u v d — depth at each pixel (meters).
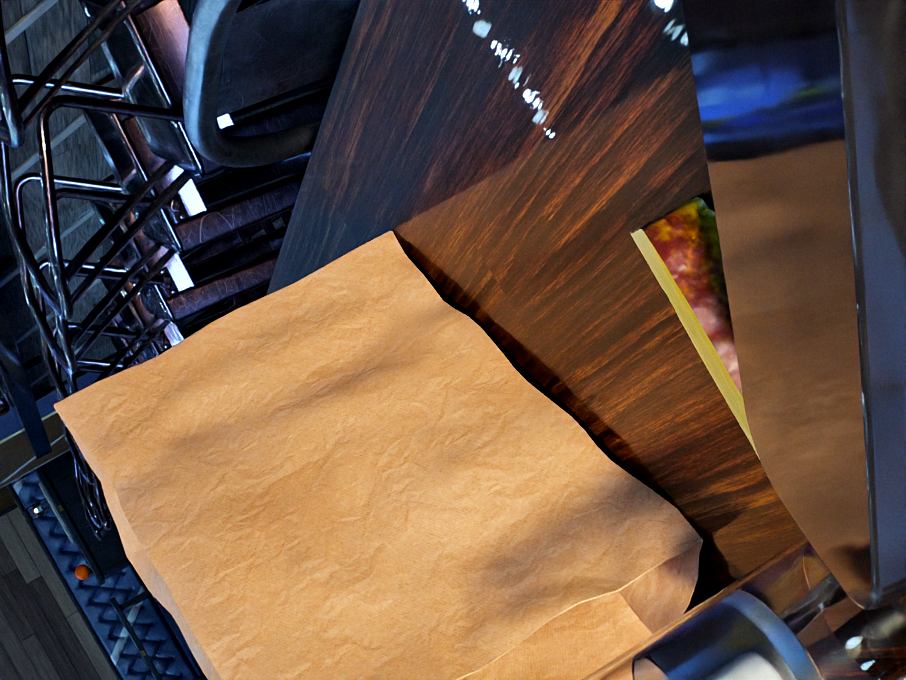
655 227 0.711
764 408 0.534
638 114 0.729
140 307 4.397
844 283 0.424
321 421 1.038
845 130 0.390
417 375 1.050
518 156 0.882
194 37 1.091
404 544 0.955
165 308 3.799
